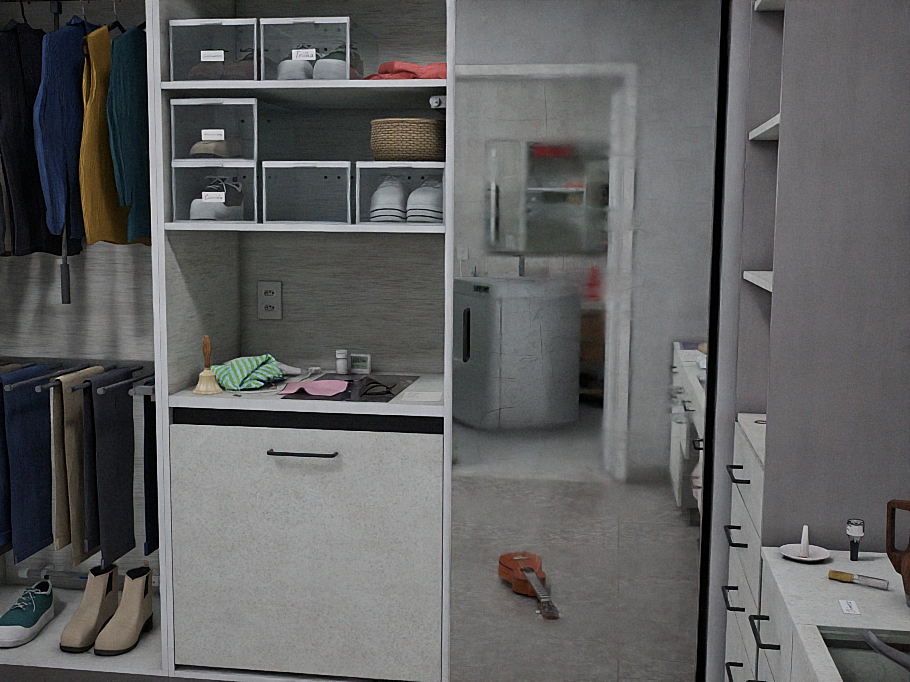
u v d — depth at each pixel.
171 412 2.988
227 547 2.989
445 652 2.932
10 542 3.411
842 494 2.108
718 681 2.800
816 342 2.081
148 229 3.157
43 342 3.630
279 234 3.466
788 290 2.077
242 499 2.966
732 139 2.635
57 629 3.352
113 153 2.963
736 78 2.617
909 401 2.069
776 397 2.105
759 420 2.564
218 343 3.328
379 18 3.338
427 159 2.891
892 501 1.818
